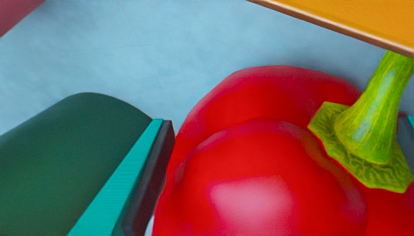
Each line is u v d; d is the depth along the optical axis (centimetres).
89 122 16.8
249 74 11.2
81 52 17.8
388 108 9.6
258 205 7.5
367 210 8.7
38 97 21.1
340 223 7.8
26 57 19.5
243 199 7.5
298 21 12.9
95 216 7.2
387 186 9.3
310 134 9.4
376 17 6.6
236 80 11.1
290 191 7.5
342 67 13.3
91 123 16.8
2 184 13.5
